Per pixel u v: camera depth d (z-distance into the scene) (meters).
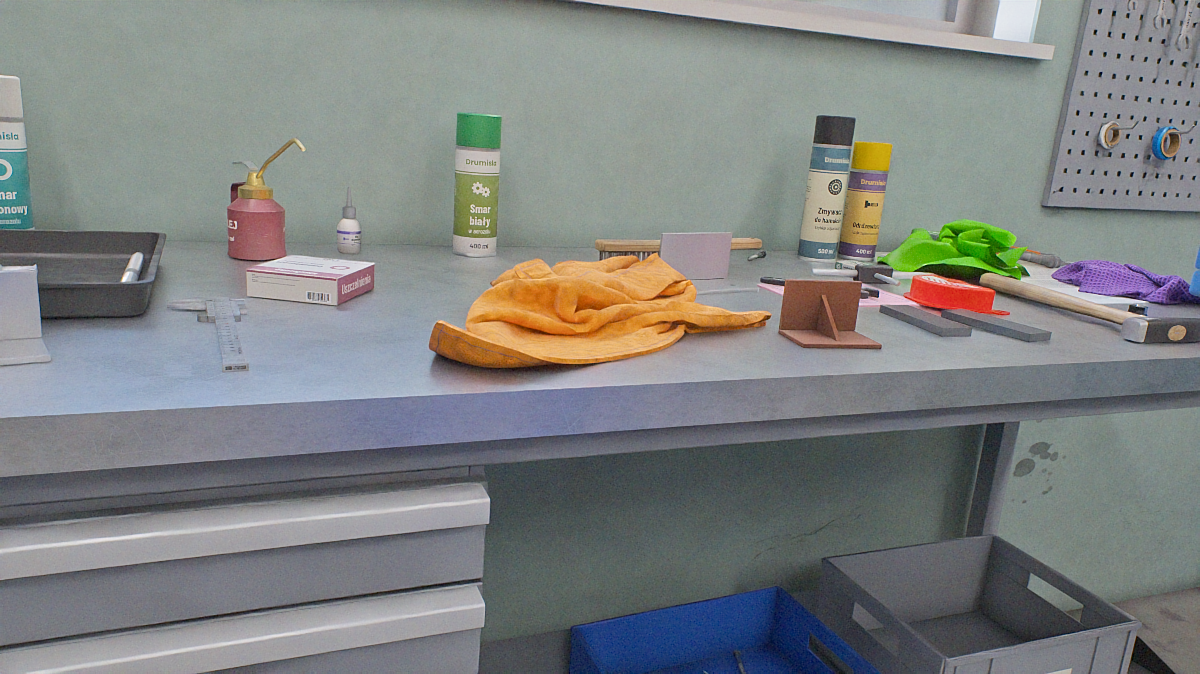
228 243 1.110
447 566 0.724
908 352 0.889
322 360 0.712
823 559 1.529
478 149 1.211
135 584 0.633
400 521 0.665
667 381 0.727
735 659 1.493
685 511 1.647
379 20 1.224
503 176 1.347
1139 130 1.804
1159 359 0.946
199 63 1.156
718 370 0.771
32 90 1.098
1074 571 2.129
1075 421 1.989
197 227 1.206
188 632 0.648
